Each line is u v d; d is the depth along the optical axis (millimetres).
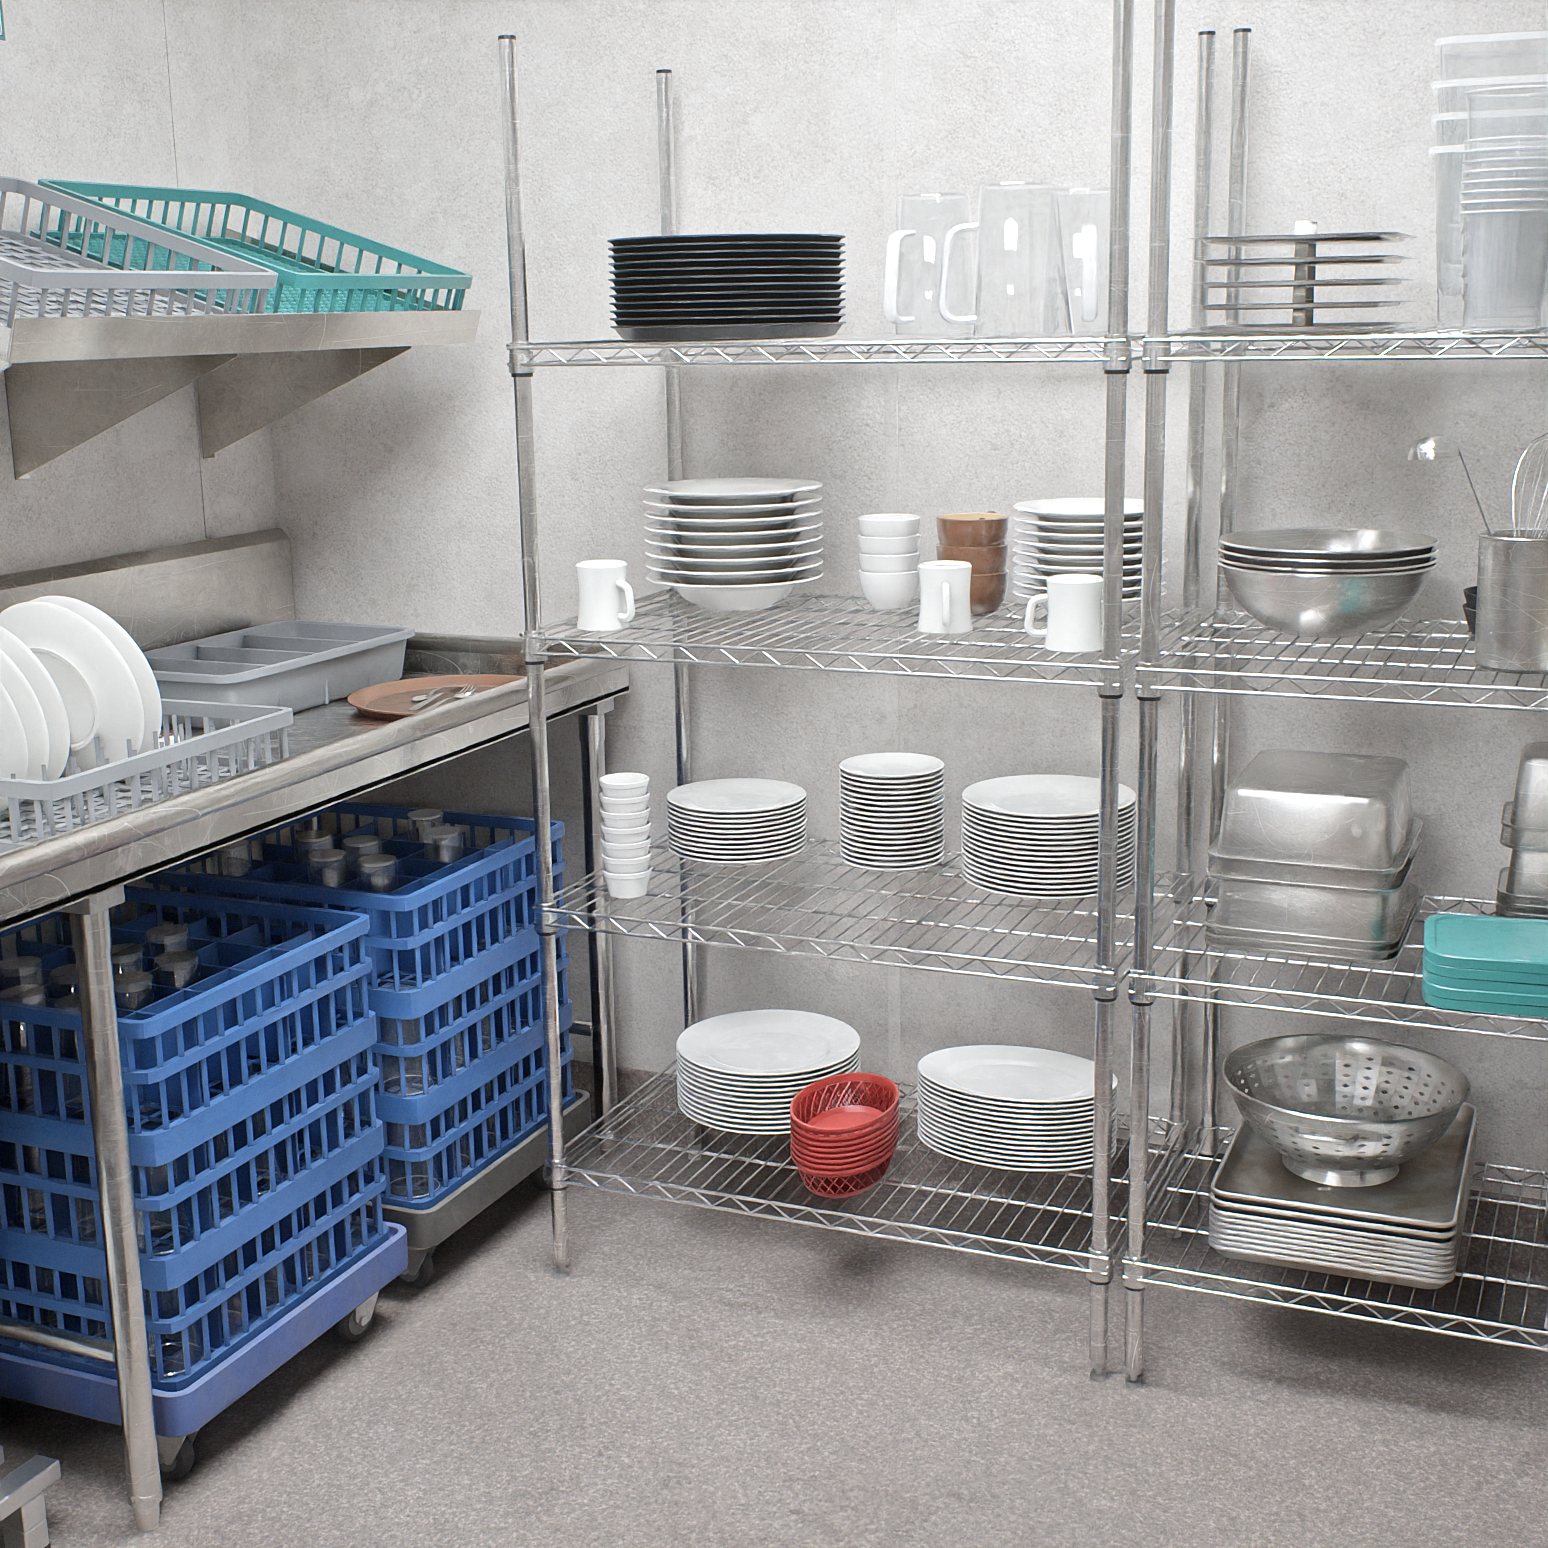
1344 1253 2757
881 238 3257
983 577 3094
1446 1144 3007
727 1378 2938
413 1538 2568
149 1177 2701
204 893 3209
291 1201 2819
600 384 3511
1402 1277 2732
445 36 3489
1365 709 3110
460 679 3566
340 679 3452
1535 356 2392
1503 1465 2683
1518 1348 2979
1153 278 2553
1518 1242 2884
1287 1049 3072
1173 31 2489
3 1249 2694
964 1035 3496
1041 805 3119
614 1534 2569
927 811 3207
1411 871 3134
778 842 3270
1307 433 3059
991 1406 2850
